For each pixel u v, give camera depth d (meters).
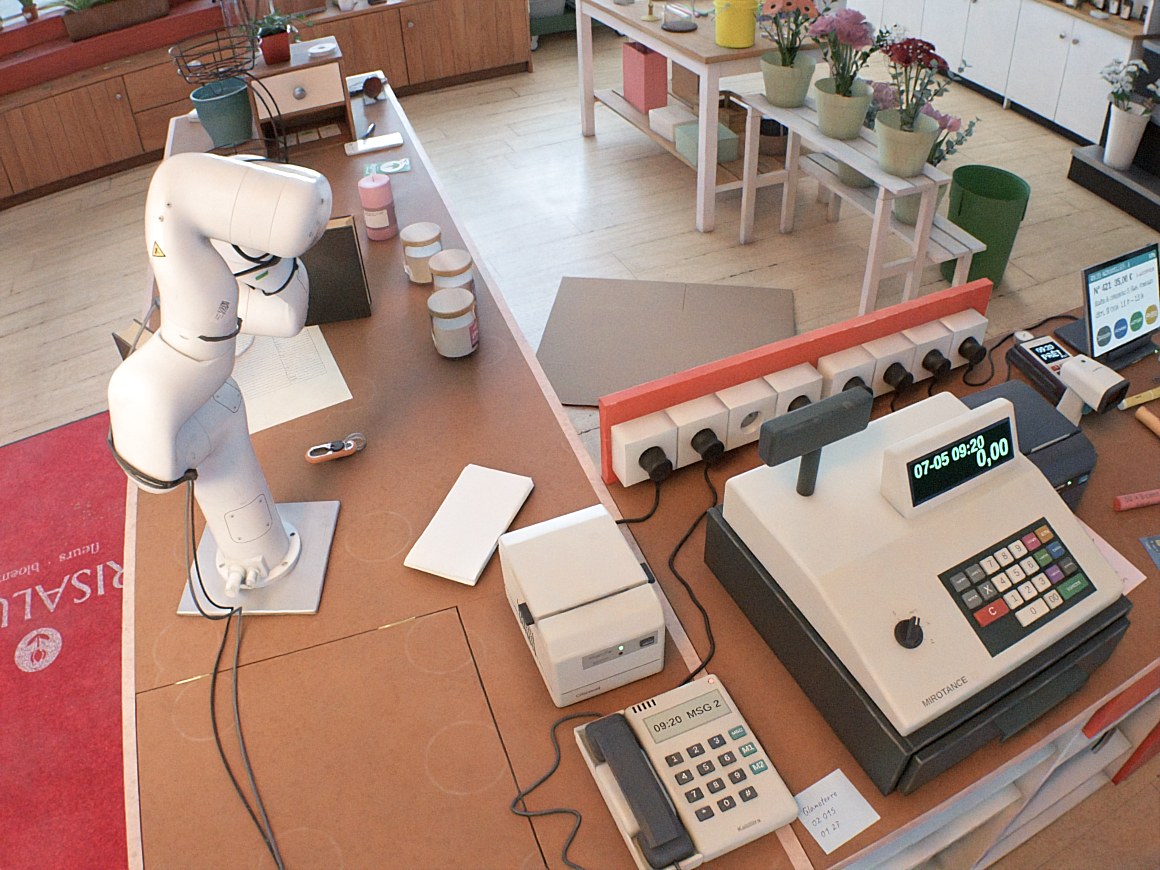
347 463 1.356
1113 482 1.254
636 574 1.007
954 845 1.524
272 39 2.094
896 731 0.860
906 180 2.661
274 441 1.401
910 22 5.196
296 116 2.411
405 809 0.930
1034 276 3.364
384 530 1.248
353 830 0.910
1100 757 1.588
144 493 1.320
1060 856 1.655
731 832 0.864
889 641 0.893
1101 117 4.132
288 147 2.302
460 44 4.981
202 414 0.983
